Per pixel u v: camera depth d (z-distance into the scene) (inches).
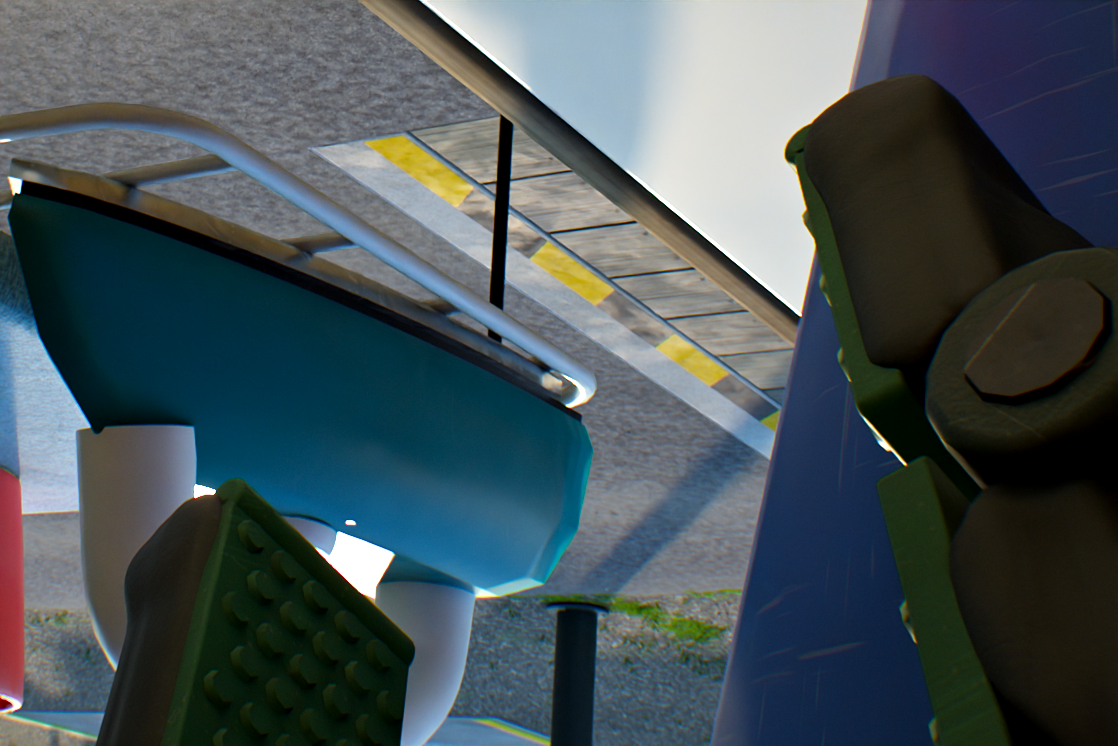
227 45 98.94
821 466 9.04
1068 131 8.56
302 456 25.32
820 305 9.98
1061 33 8.89
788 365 134.38
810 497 9.02
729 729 9.02
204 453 24.51
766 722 8.53
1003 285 4.73
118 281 23.77
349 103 103.63
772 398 141.53
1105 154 8.33
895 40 10.27
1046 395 4.35
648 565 192.11
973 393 4.52
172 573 6.49
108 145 112.03
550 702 272.85
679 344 132.60
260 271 25.10
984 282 4.88
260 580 6.51
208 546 6.54
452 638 28.41
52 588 234.95
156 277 24.04
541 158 107.52
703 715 269.38
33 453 33.46
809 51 16.22
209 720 5.97
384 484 26.23
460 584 28.48
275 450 25.06
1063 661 3.85
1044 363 4.40
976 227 5.09
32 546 214.18
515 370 28.11
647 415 147.87
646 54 16.57
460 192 112.86
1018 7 9.26
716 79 16.85
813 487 9.03
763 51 16.30
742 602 9.84
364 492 26.05
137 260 23.92
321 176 112.90
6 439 32.80
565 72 17.03
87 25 98.54
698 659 233.20
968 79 9.33
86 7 96.77
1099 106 8.50
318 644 6.59
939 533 4.32
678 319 128.28
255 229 121.53
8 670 32.88
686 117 17.58
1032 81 8.90
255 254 24.93
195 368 24.25
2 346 28.10
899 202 5.31
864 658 8.02
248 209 118.65
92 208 23.83
